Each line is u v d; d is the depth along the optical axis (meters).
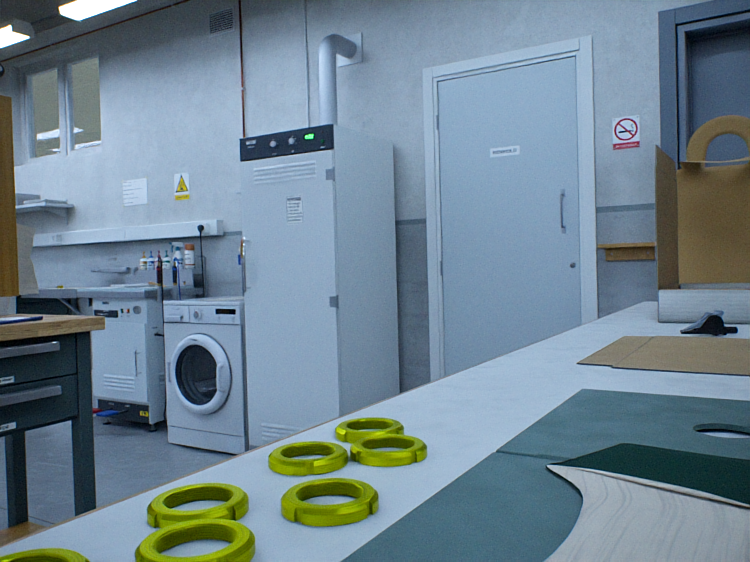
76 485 1.957
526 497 0.351
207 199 4.530
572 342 1.049
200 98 4.533
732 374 0.724
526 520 0.320
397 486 0.395
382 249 3.583
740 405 0.551
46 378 1.996
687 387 0.666
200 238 4.405
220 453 3.668
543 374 0.765
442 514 0.331
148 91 4.804
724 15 2.934
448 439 0.496
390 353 3.643
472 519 0.323
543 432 0.482
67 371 1.908
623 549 0.281
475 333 3.536
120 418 4.314
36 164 5.553
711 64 3.033
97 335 4.378
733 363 0.789
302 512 0.340
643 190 3.069
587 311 3.206
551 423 0.508
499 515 0.328
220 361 3.565
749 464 0.377
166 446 3.844
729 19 2.864
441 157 3.606
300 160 3.282
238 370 3.558
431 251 3.635
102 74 5.067
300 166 3.283
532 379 0.735
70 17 3.971
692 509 0.324
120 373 4.268
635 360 0.830
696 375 0.731
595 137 3.173
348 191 3.302
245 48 4.307
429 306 3.653
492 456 0.427
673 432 0.472
